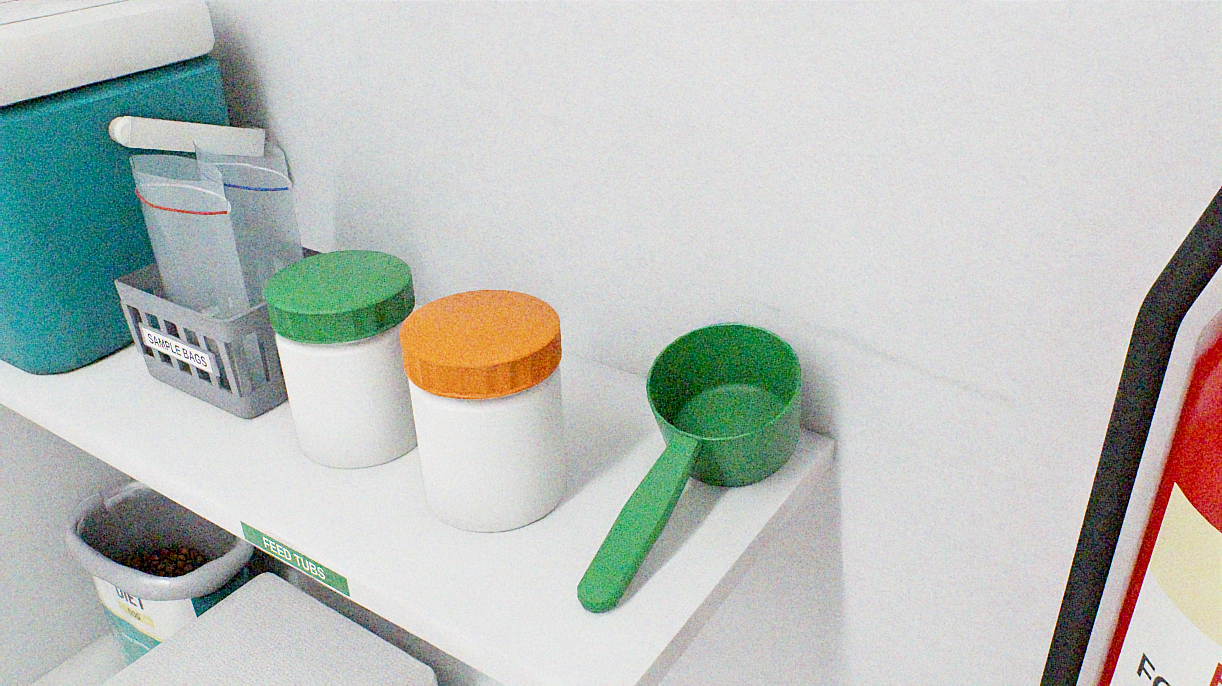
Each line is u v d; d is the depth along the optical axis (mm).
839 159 518
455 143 672
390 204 737
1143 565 382
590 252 644
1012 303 497
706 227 584
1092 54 429
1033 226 475
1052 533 538
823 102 510
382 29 666
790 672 703
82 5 664
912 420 559
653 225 605
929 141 487
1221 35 399
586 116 600
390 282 551
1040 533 542
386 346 549
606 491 552
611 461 576
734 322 601
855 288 544
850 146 511
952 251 503
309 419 564
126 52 649
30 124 609
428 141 686
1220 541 332
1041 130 454
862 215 524
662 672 454
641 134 582
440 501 523
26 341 662
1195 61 408
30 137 611
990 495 550
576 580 490
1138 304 462
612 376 661
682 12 534
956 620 600
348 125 727
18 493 1044
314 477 570
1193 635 350
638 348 655
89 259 667
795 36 503
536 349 482
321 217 792
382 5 657
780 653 700
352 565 503
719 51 531
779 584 672
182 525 1126
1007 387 517
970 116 470
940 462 560
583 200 629
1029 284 488
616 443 592
